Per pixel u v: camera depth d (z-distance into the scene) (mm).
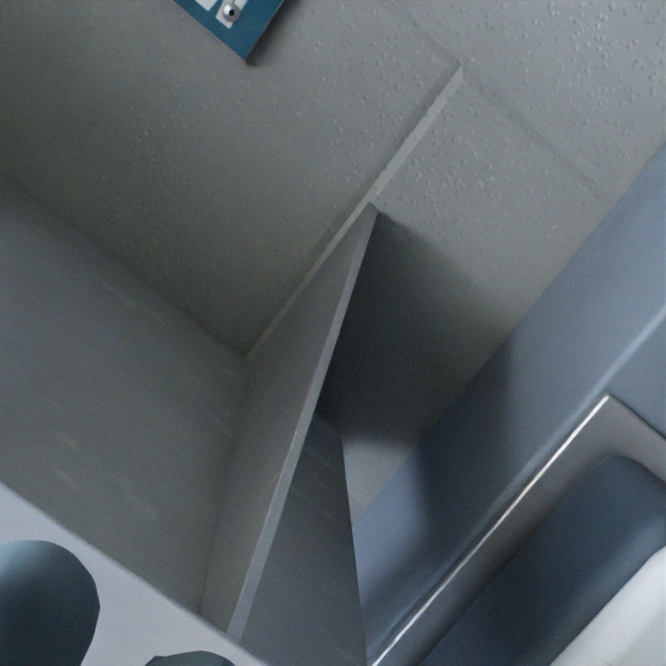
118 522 348
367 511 679
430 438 658
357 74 604
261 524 334
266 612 370
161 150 616
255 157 618
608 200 629
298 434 381
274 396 476
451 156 619
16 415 361
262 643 348
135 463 398
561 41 598
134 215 628
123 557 330
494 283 643
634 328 483
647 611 396
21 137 613
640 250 536
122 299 571
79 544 252
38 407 379
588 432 480
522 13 593
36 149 615
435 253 637
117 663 262
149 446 422
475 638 473
